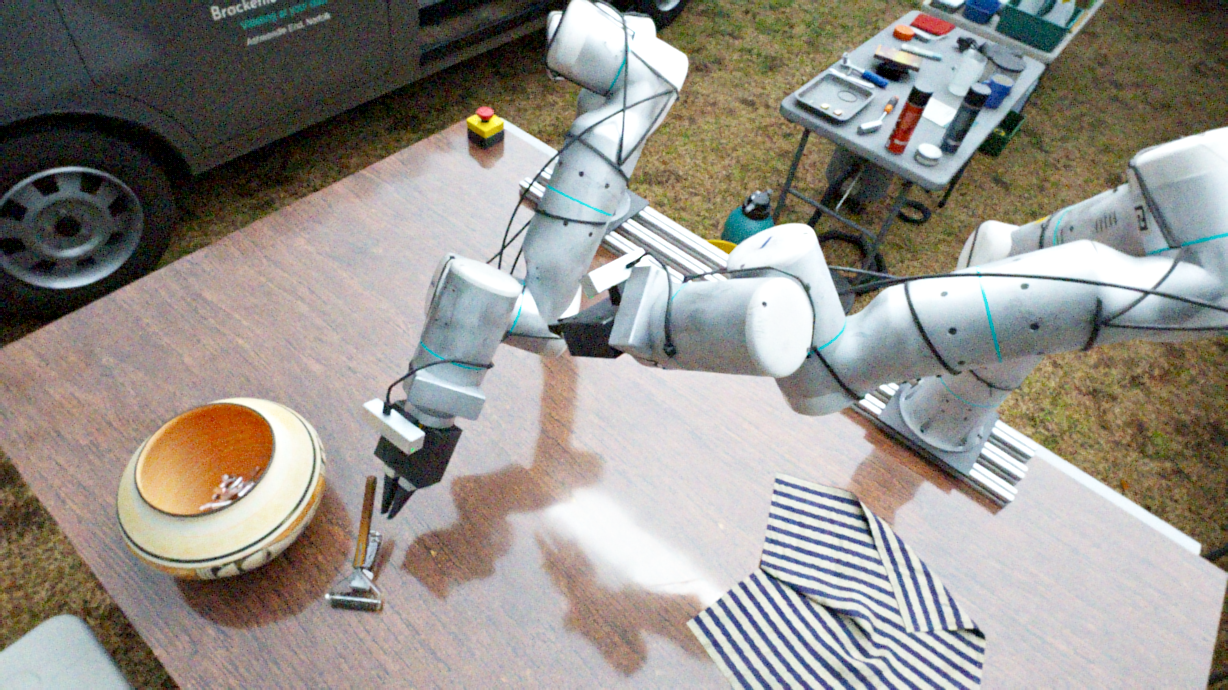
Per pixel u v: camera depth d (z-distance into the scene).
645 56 0.913
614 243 1.514
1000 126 3.877
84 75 1.897
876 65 2.593
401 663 0.951
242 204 2.791
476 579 1.038
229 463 1.089
